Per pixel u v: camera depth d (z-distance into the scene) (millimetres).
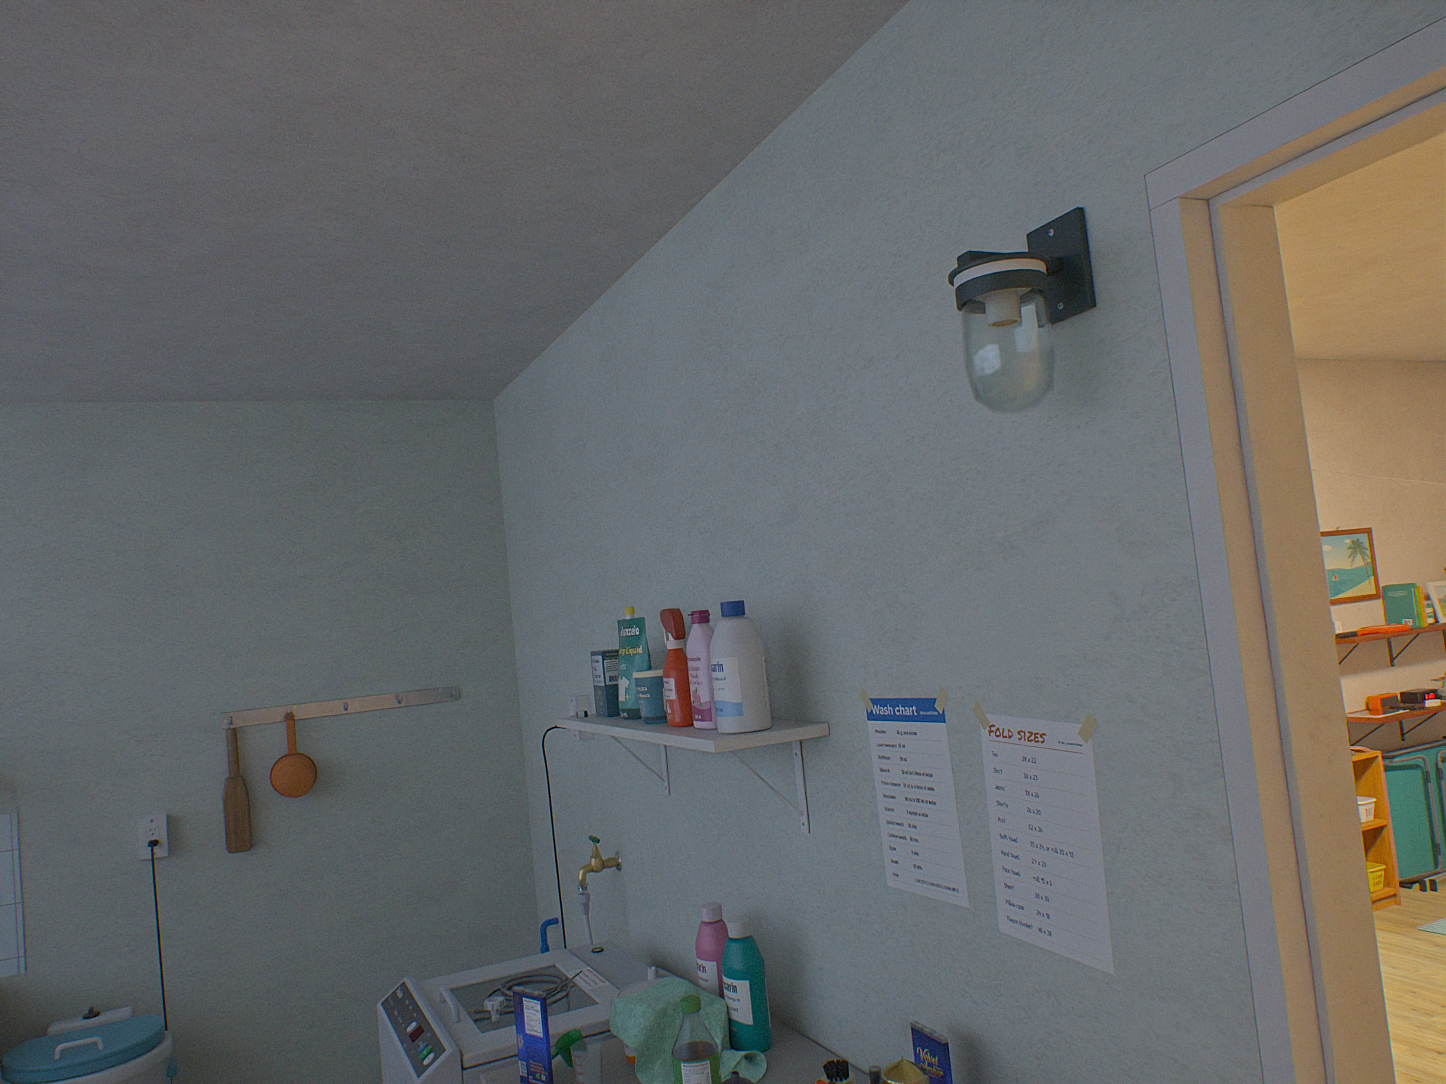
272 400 3518
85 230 2042
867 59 1645
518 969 2506
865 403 1706
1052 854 1379
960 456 1500
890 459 1653
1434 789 5560
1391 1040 3684
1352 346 5482
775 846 2073
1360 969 1135
